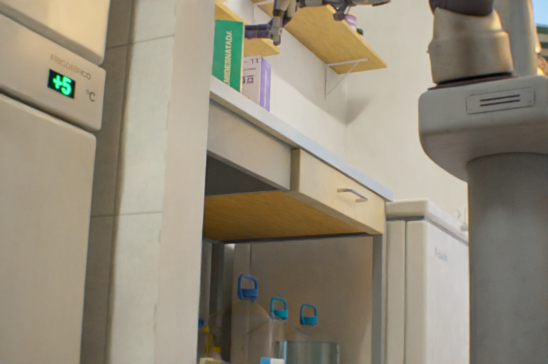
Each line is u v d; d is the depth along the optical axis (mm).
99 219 1142
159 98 1143
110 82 1191
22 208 930
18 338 904
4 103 916
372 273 2299
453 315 2525
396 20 3716
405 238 2363
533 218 1393
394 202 2394
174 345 1094
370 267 2380
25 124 945
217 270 2525
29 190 942
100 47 1082
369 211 2202
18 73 939
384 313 2277
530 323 1350
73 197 1011
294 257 2497
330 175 1985
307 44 3351
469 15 1358
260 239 2489
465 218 3346
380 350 2236
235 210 2075
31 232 940
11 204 914
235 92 1589
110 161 1157
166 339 1079
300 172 1836
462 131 1323
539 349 1340
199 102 1203
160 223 1094
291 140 1804
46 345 943
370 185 2207
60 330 968
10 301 899
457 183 3414
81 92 1040
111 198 1141
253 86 1968
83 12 1055
